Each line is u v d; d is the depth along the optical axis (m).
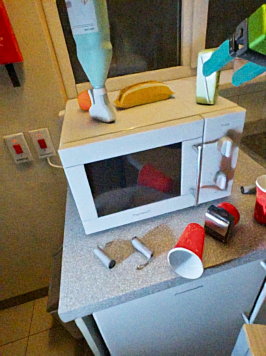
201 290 0.601
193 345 0.823
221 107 0.521
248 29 0.321
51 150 0.888
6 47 0.655
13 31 0.660
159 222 0.609
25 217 1.047
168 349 0.782
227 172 0.587
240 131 0.525
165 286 0.487
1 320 1.331
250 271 0.610
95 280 0.492
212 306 0.676
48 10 0.776
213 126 0.498
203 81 0.522
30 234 1.110
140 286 0.469
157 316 0.621
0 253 1.129
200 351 0.880
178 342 0.769
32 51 0.709
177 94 0.650
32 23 0.672
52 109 0.817
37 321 1.299
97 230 0.586
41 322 1.291
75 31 0.425
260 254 0.514
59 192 1.019
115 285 0.477
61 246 1.164
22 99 0.775
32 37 0.690
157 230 0.587
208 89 0.524
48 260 1.242
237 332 0.864
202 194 0.609
